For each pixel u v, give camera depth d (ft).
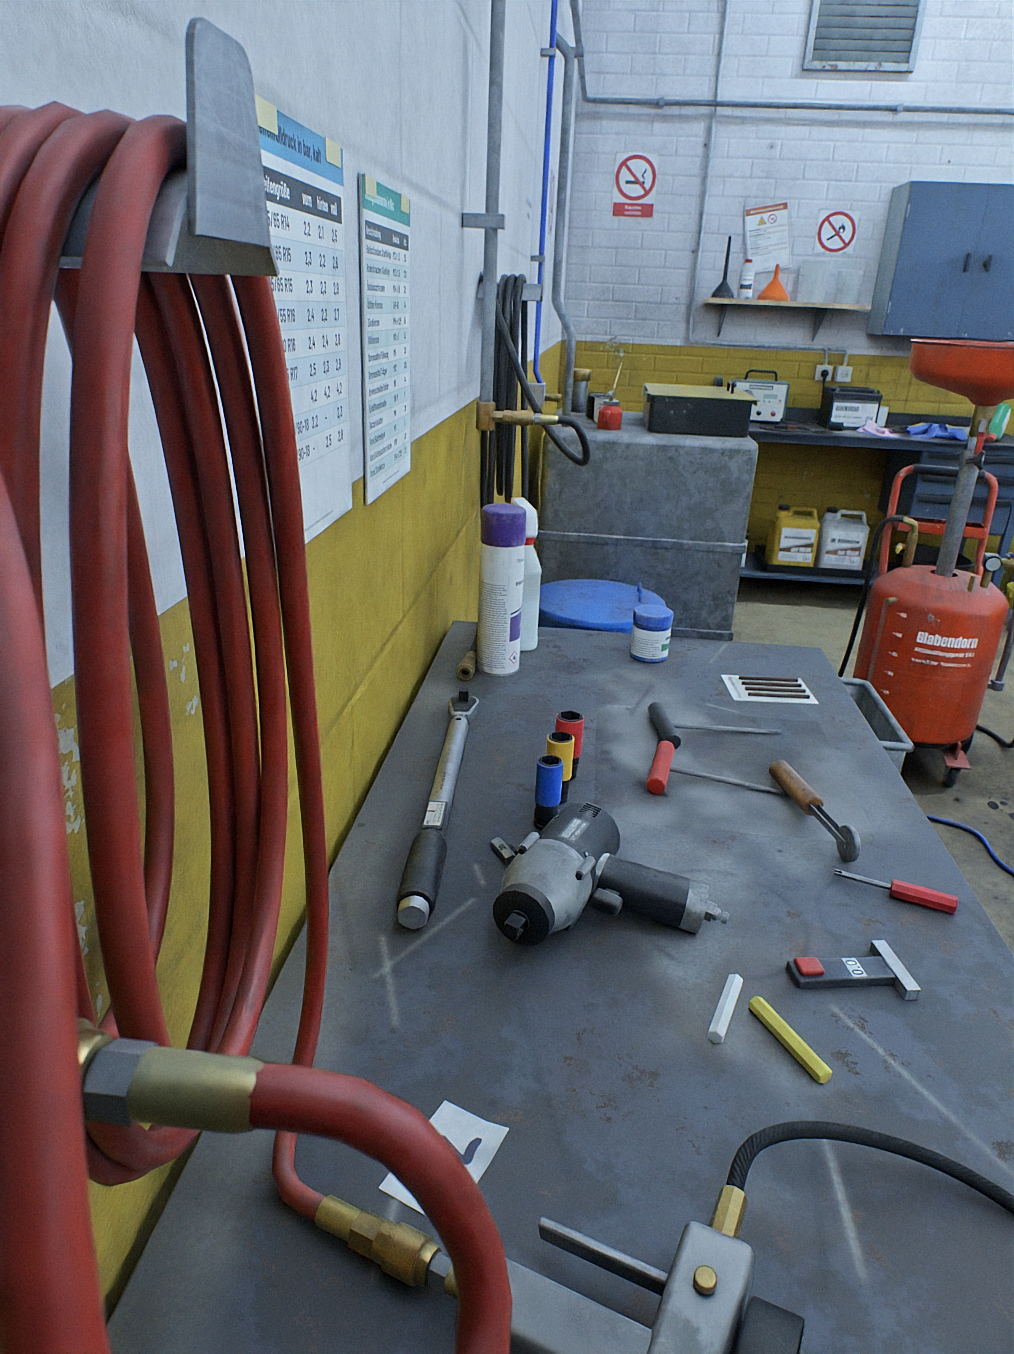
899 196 13.624
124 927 0.841
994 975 2.438
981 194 13.069
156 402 1.198
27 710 0.467
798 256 14.499
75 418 0.732
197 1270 1.614
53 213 0.758
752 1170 1.851
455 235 4.263
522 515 3.984
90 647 0.761
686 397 9.669
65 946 0.439
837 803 3.266
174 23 1.475
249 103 0.903
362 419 2.848
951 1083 2.085
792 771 3.286
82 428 0.732
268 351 1.139
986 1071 2.123
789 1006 2.295
